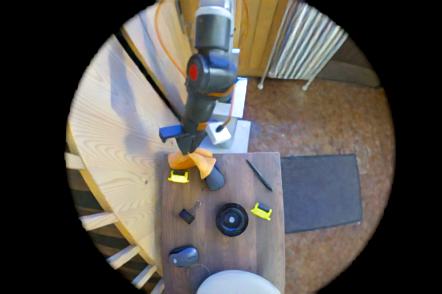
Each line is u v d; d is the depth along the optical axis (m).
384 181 1.141
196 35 0.202
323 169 1.139
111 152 0.296
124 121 0.341
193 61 0.217
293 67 1.025
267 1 0.650
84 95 0.214
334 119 1.241
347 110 1.266
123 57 0.316
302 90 1.287
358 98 1.299
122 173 0.331
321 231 1.051
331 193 1.102
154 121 0.505
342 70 1.164
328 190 1.107
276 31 0.846
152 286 0.930
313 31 0.712
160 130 0.286
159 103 0.544
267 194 0.489
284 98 1.263
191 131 0.306
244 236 0.461
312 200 1.089
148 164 0.461
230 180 0.495
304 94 1.279
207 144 1.150
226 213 0.464
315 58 0.859
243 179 0.497
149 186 0.461
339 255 1.011
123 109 0.335
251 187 0.493
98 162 0.257
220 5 0.185
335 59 1.047
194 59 0.215
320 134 1.209
